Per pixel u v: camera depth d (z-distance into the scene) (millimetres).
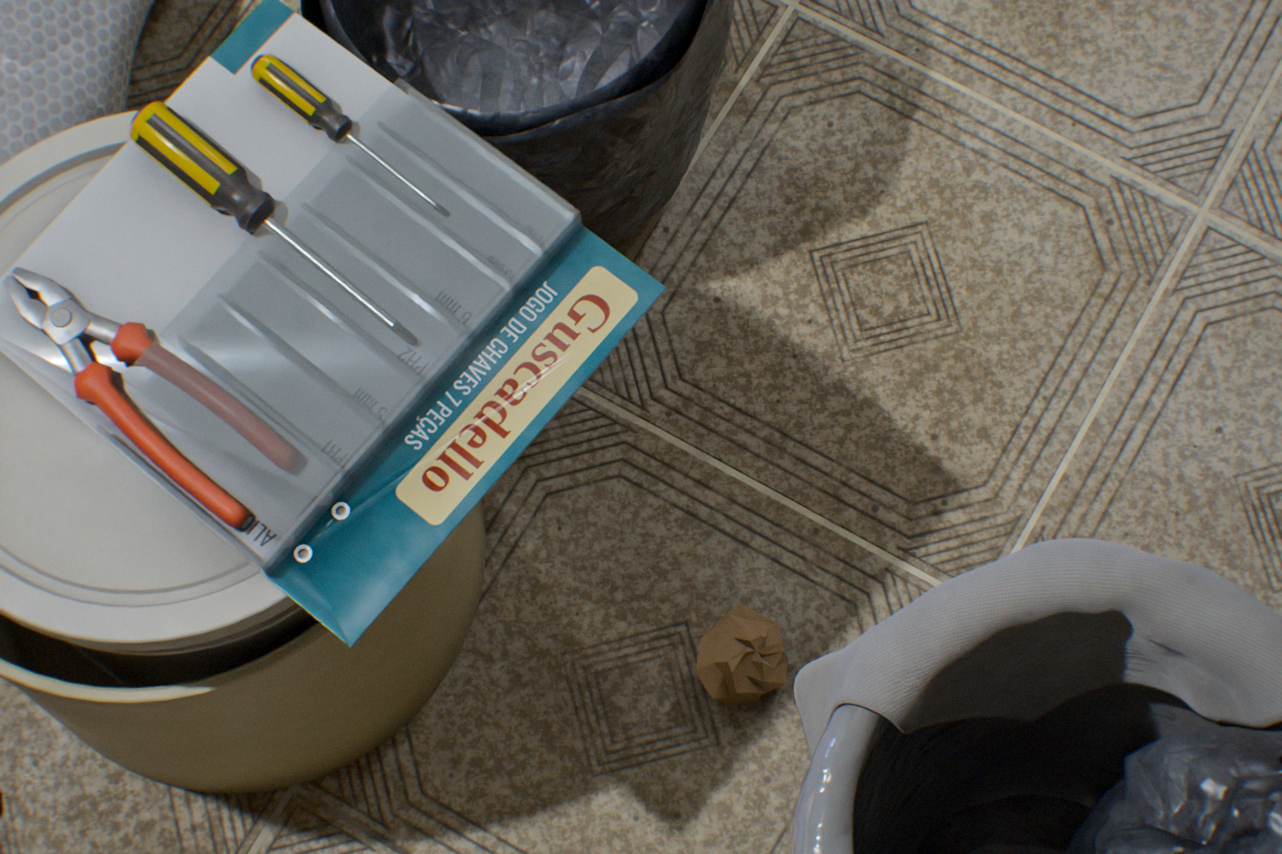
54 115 1681
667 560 1727
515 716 1696
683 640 1708
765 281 1792
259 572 1350
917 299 1783
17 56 1676
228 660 1450
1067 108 1827
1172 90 1829
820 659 1459
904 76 1841
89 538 1368
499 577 1728
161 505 1372
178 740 1526
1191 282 1778
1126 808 1264
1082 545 1361
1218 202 1798
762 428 1756
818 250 1798
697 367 1773
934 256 1793
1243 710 1352
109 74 1716
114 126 1443
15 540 1369
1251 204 1796
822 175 1818
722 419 1759
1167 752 1259
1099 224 1796
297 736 1576
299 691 1494
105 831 1680
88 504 1374
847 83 1841
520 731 1692
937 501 1733
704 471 1747
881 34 1854
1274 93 1825
